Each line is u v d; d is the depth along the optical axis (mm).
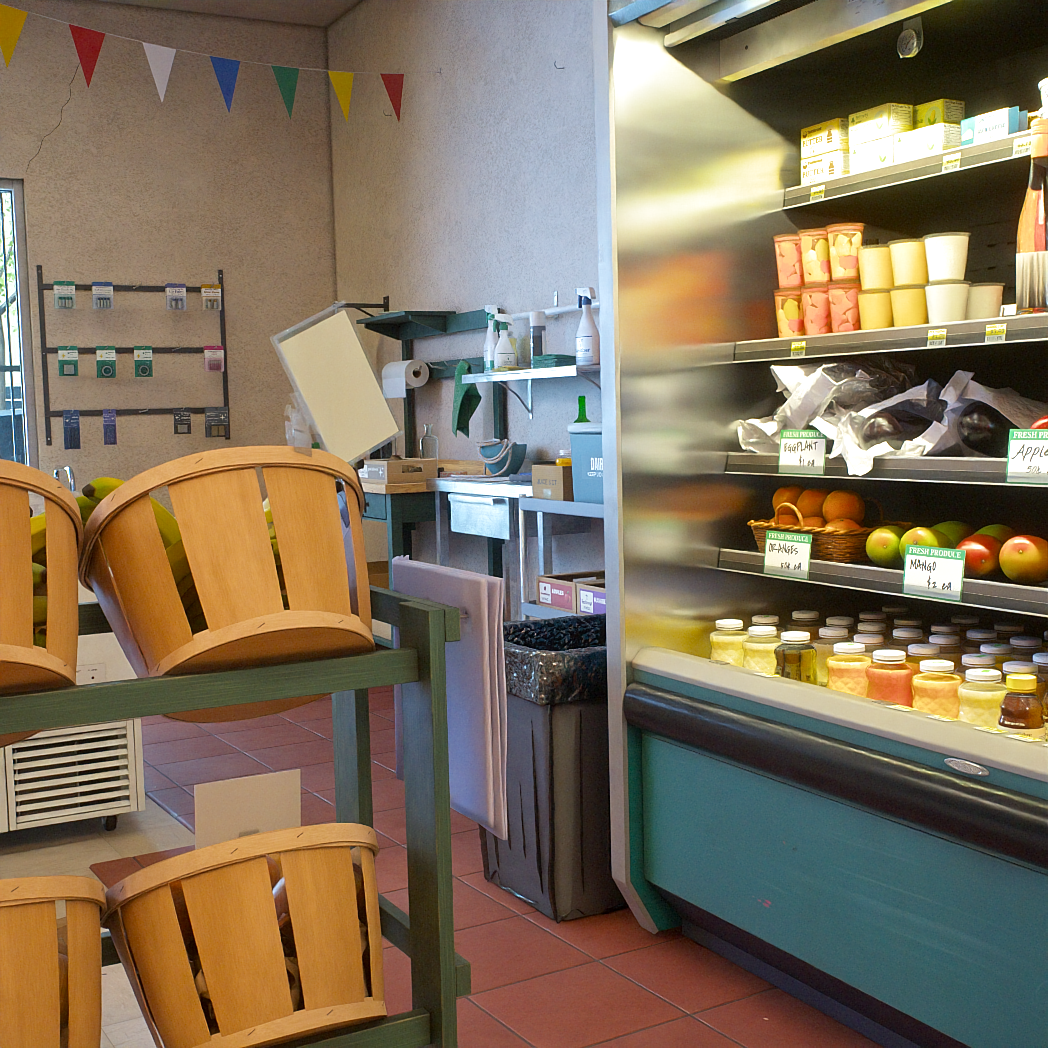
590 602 4198
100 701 1364
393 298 6517
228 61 5079
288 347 1535
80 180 6522
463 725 1572
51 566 1367
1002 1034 2044
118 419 6673
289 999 1441
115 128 6584
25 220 6445
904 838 2200
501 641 1509
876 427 2576
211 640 1389
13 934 1353
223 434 6783
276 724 5107
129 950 1577
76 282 6541
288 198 7013
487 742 1521
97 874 3476
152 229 6696
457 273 5894
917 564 2428
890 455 2570
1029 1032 1998
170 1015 1459
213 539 1418
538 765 3039
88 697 1358
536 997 2665
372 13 6523
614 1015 2576
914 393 2580
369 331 6805
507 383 5554
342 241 7047
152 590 1425
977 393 2492
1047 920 1956
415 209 6233
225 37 6810
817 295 2733
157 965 1471
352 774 1735
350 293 6995
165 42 6672
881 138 2724
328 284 7143
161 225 6716
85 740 4252
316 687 1472
